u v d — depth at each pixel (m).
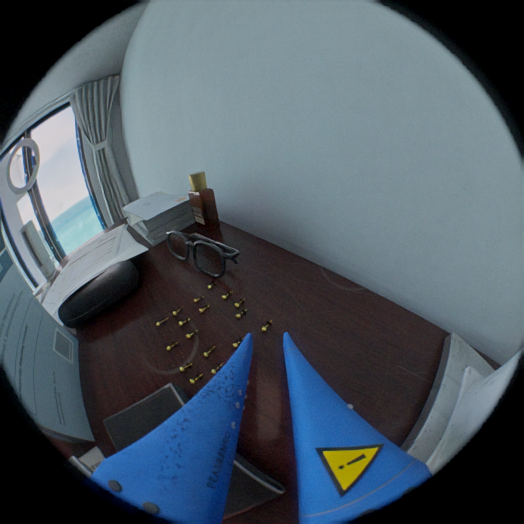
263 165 0.204
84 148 0.781
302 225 0.212
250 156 0.209
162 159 0.452
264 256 0.215
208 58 0.127
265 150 0.187
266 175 0.210
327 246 0.199
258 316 0.145
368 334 0.116
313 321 0.136
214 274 0.185
